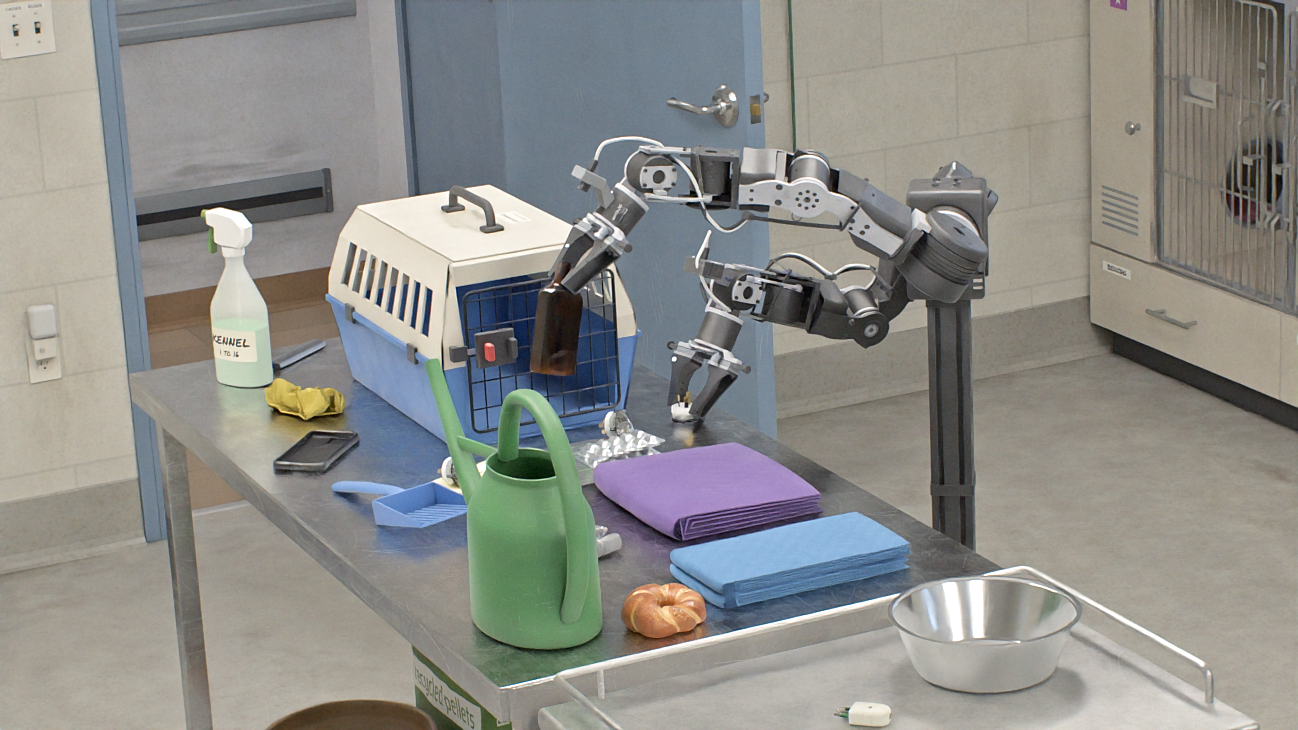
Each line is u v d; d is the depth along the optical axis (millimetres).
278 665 6119
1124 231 7557
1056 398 7498
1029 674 3540
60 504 6735
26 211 6548
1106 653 3643
